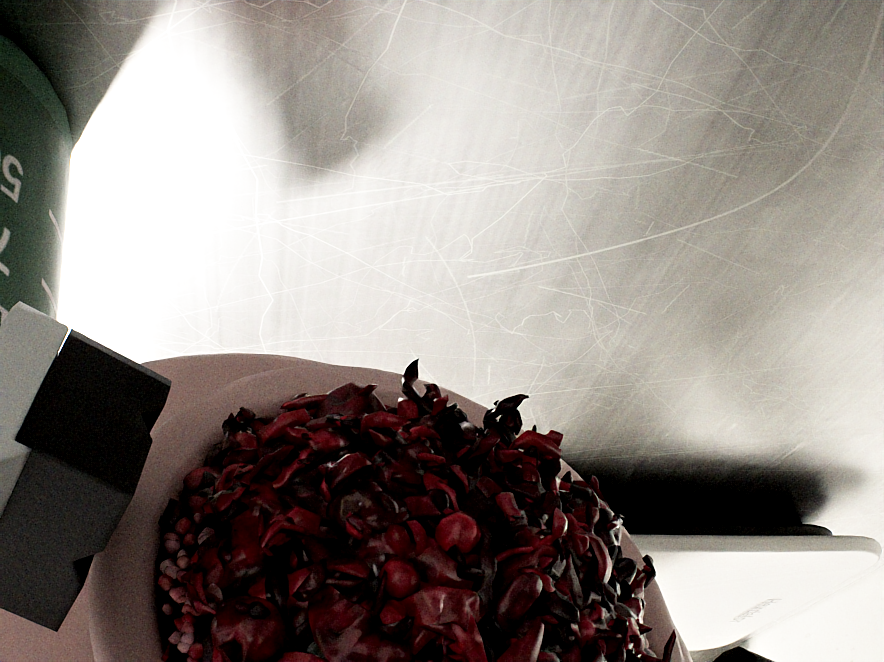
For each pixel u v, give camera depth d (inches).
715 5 6.16
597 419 11.63
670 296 9.26
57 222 6.48
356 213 8.10
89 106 6.90
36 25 6.19
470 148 7.41
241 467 3.92
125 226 8.19
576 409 11.38
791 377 10.76
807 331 9.87
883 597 17.69
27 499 3.08
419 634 3.54
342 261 8.70
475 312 9.48
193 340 9.89
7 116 5.98
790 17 6.23
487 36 6.42
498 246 8.53
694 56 6.56
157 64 6.57
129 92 6.79
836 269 8.87
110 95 6.81
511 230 8.33
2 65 6.06
